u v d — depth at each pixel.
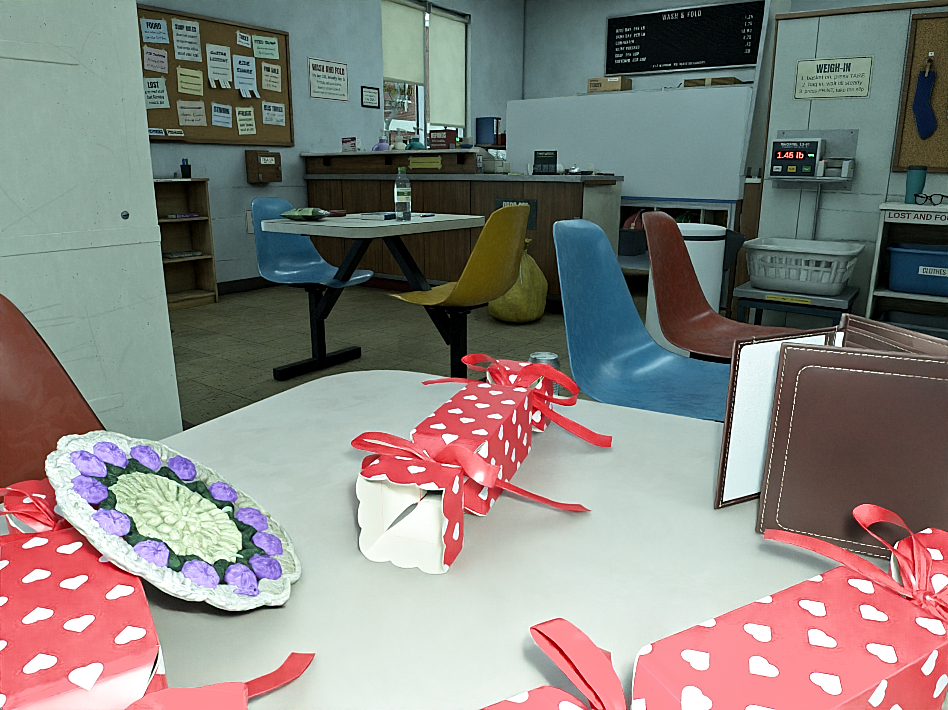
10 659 0.187
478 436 0.359
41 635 0.198
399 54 6.327
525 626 0.275
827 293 3.010
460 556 0.326
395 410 0.527
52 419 0.764
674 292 2.067
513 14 7.638
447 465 0.324
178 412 1.044
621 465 0.429
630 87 7.144
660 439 0.471
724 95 4.295
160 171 4.558
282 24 5.155
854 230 3.282
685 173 4.562
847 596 0.220
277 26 5.122
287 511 0.368
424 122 6.811
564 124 5.023
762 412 0.366
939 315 3.131
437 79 6.830
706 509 0.372
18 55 0.777
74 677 0.182
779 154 3.277
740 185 4.388
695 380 1.582
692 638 0.201
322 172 5.473
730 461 0.365
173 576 0.236
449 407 0.403
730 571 0.313
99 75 0.862
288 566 0.300
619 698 0.179
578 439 0.471
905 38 2.972
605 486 0.400
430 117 6.840
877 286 3.065
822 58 3.192
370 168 5.146
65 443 0.267
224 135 4.900
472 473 0.313
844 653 0.193
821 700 0.175
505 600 0.292
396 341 3.720
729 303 3.782
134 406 0.981
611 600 0.292
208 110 4.760
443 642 0.265
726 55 6.575
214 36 4.694
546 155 4.263
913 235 3.125
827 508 0.325
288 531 0.347
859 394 0.304
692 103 4.428
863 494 0.315
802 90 3.278
